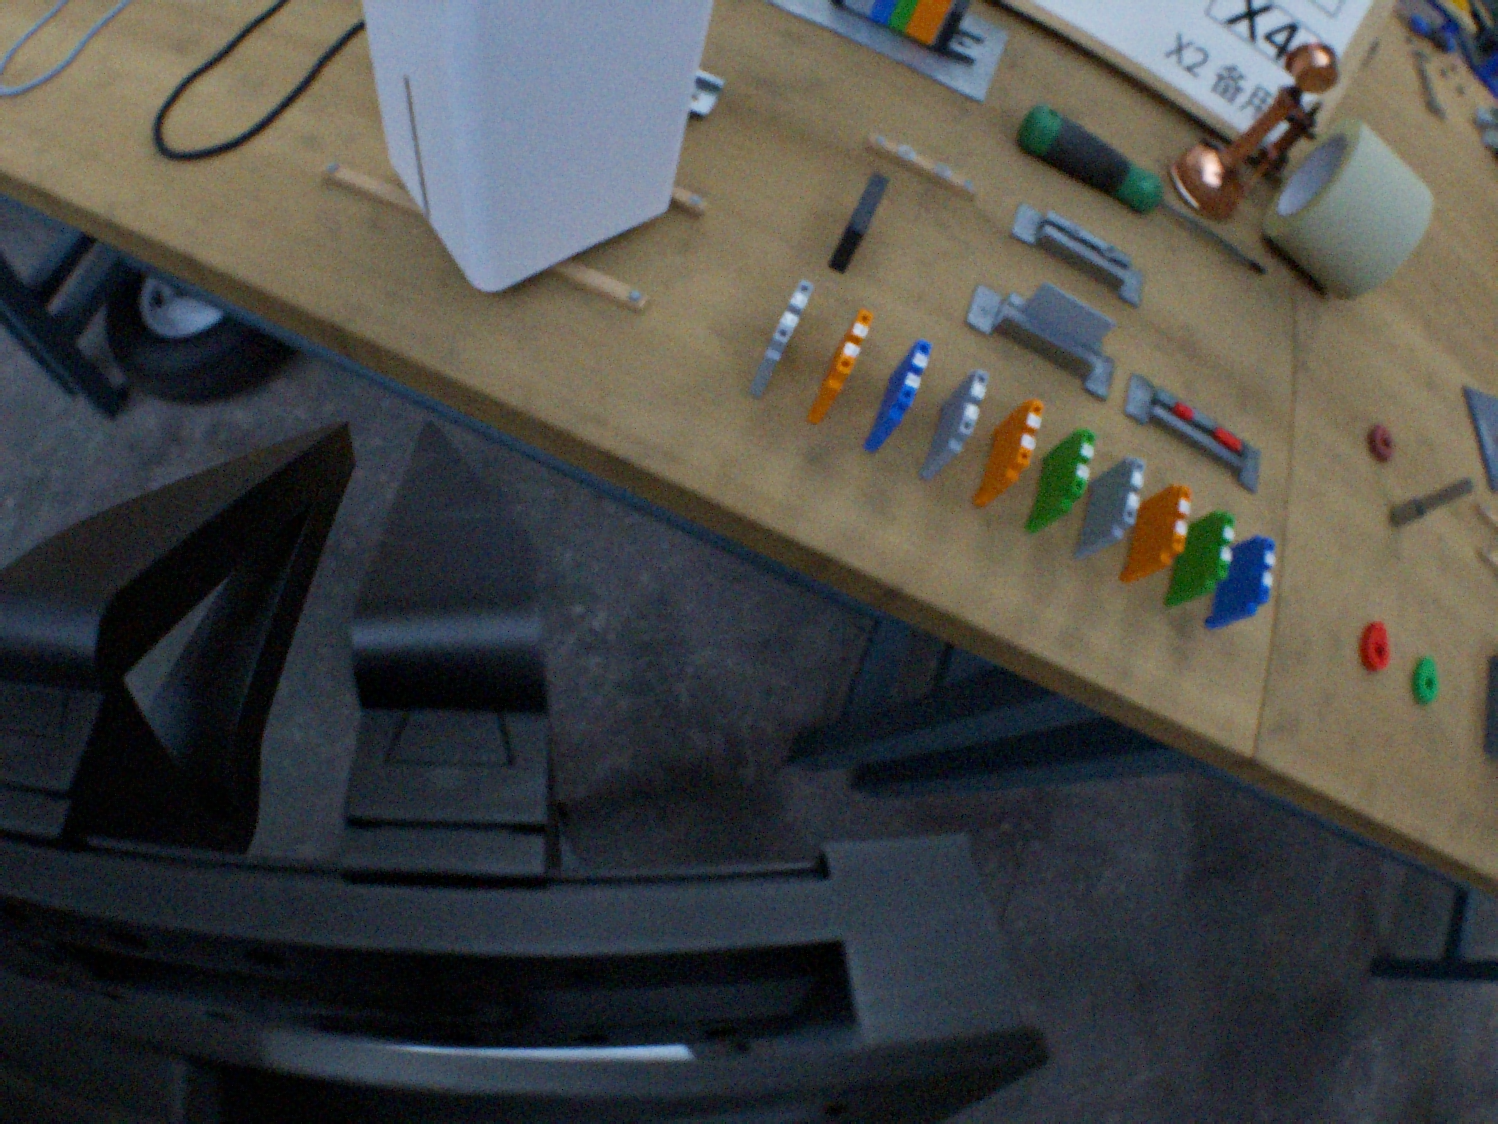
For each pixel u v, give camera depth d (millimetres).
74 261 918
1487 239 675
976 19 524
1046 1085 1060
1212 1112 1090
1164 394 437
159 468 1052
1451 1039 1228
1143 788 1244
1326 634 427
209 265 347
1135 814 1227
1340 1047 1172
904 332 418
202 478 104
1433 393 535
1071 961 1130
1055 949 1131
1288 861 1265
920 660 1227
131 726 76
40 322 811
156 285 1036
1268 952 1202
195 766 100
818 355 401
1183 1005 1142
